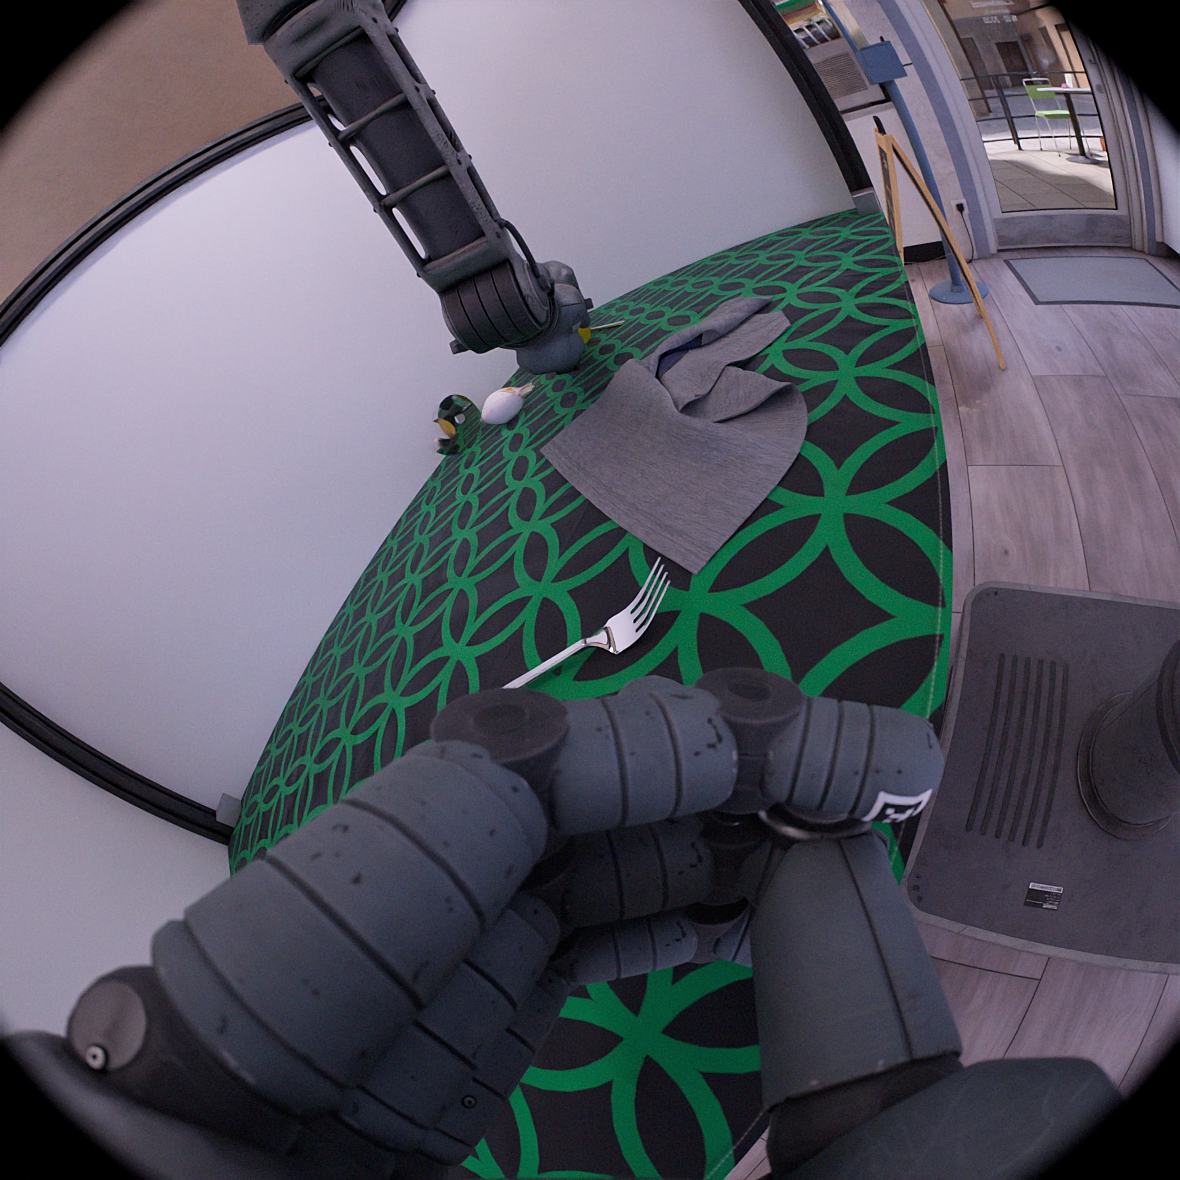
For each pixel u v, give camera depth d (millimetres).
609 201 609
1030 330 879
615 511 321
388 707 371
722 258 589
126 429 386
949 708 472
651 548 276
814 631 176
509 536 411
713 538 244
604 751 75
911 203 1226
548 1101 102
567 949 91
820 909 62
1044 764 334
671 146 472
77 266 237
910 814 65
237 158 376
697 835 92
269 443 566
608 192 592
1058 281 828
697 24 256
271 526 583
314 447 623
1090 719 307
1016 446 795
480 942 63
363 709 403
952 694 479
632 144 489
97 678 371
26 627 278
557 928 77
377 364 683
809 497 219
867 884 63
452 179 214
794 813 88
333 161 514
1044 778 326
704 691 90
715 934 98
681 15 247
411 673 379
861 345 259
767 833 90
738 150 437
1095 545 549
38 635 294
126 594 412
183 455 464
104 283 290
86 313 283
